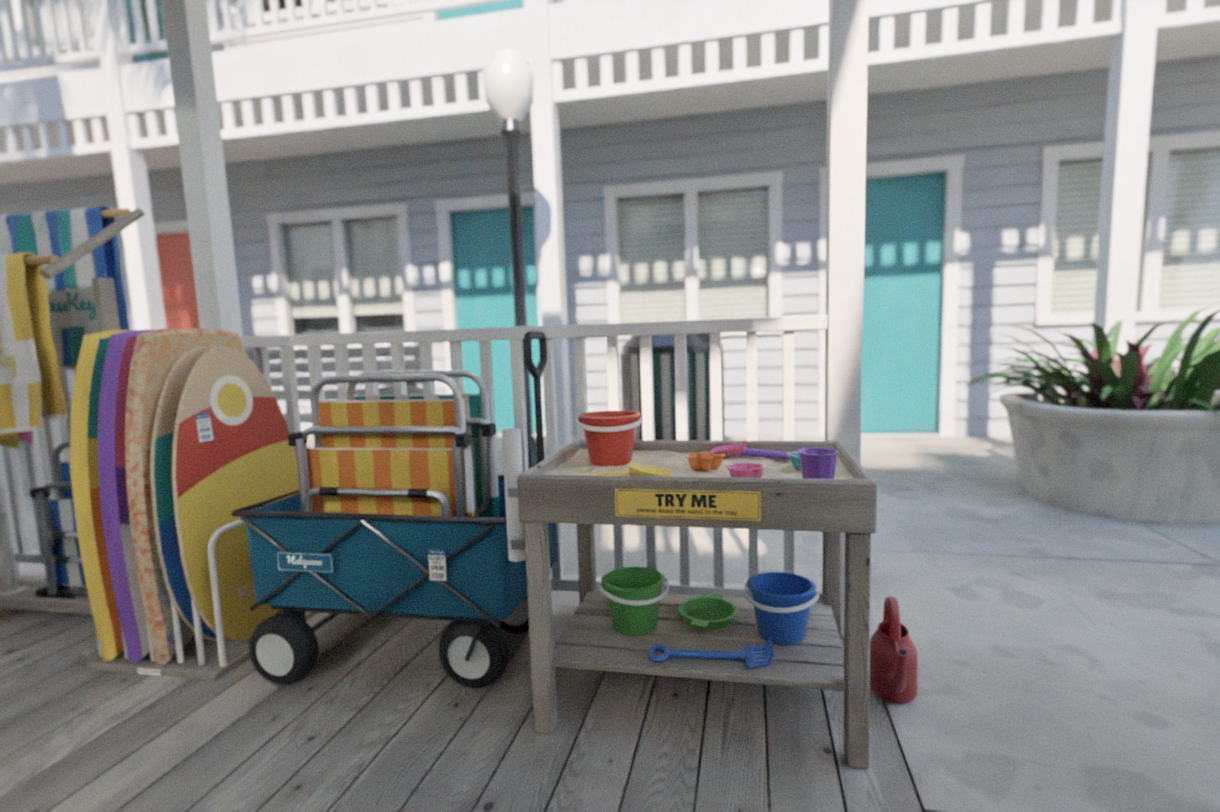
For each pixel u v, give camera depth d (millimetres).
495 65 3315
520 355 1987
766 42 3861
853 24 1645
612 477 1324
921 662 1696
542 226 4242
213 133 2137
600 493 1330
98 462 1711
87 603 2039
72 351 2029
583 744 1396
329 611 1668
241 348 2027
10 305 1779
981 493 3368
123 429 1741
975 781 1253
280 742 1445
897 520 2942
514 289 3552
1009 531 2740
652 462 1632
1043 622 1904
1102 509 2898
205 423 1783
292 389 2173
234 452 1875
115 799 1284
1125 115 3484
